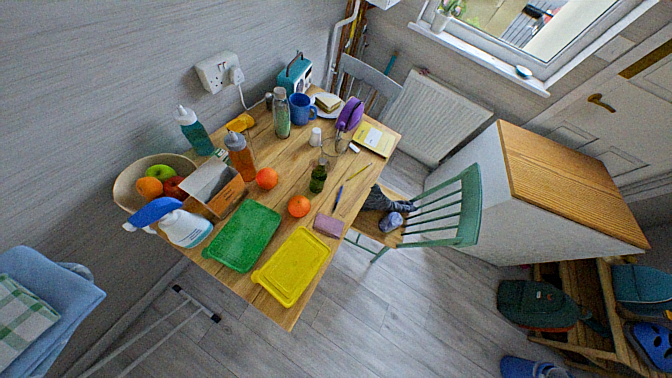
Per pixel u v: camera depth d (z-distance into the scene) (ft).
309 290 1.885
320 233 2.176
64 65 1.251
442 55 4.225
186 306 3.524
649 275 3.577
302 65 2.886
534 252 4.086
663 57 3.016
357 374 3.561
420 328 4.138
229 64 2.117
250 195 2.221
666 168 3.867
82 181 1.664
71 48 1.239
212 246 1.698
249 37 2.295
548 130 4.431
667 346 3.067
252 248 1.751
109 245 2.201
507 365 3.976
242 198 2.159
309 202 2.142
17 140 1.253
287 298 1.626
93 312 2.518
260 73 2.759
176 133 2.162
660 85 3.224
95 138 1.583
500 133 3.770
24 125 1.244
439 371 3.841
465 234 2.217
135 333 3.226
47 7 1.092
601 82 3.329
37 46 1.131
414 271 4.705
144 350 3.154
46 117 1.304
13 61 1.092
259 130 2.695
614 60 3.130
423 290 4.532
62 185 1.565
